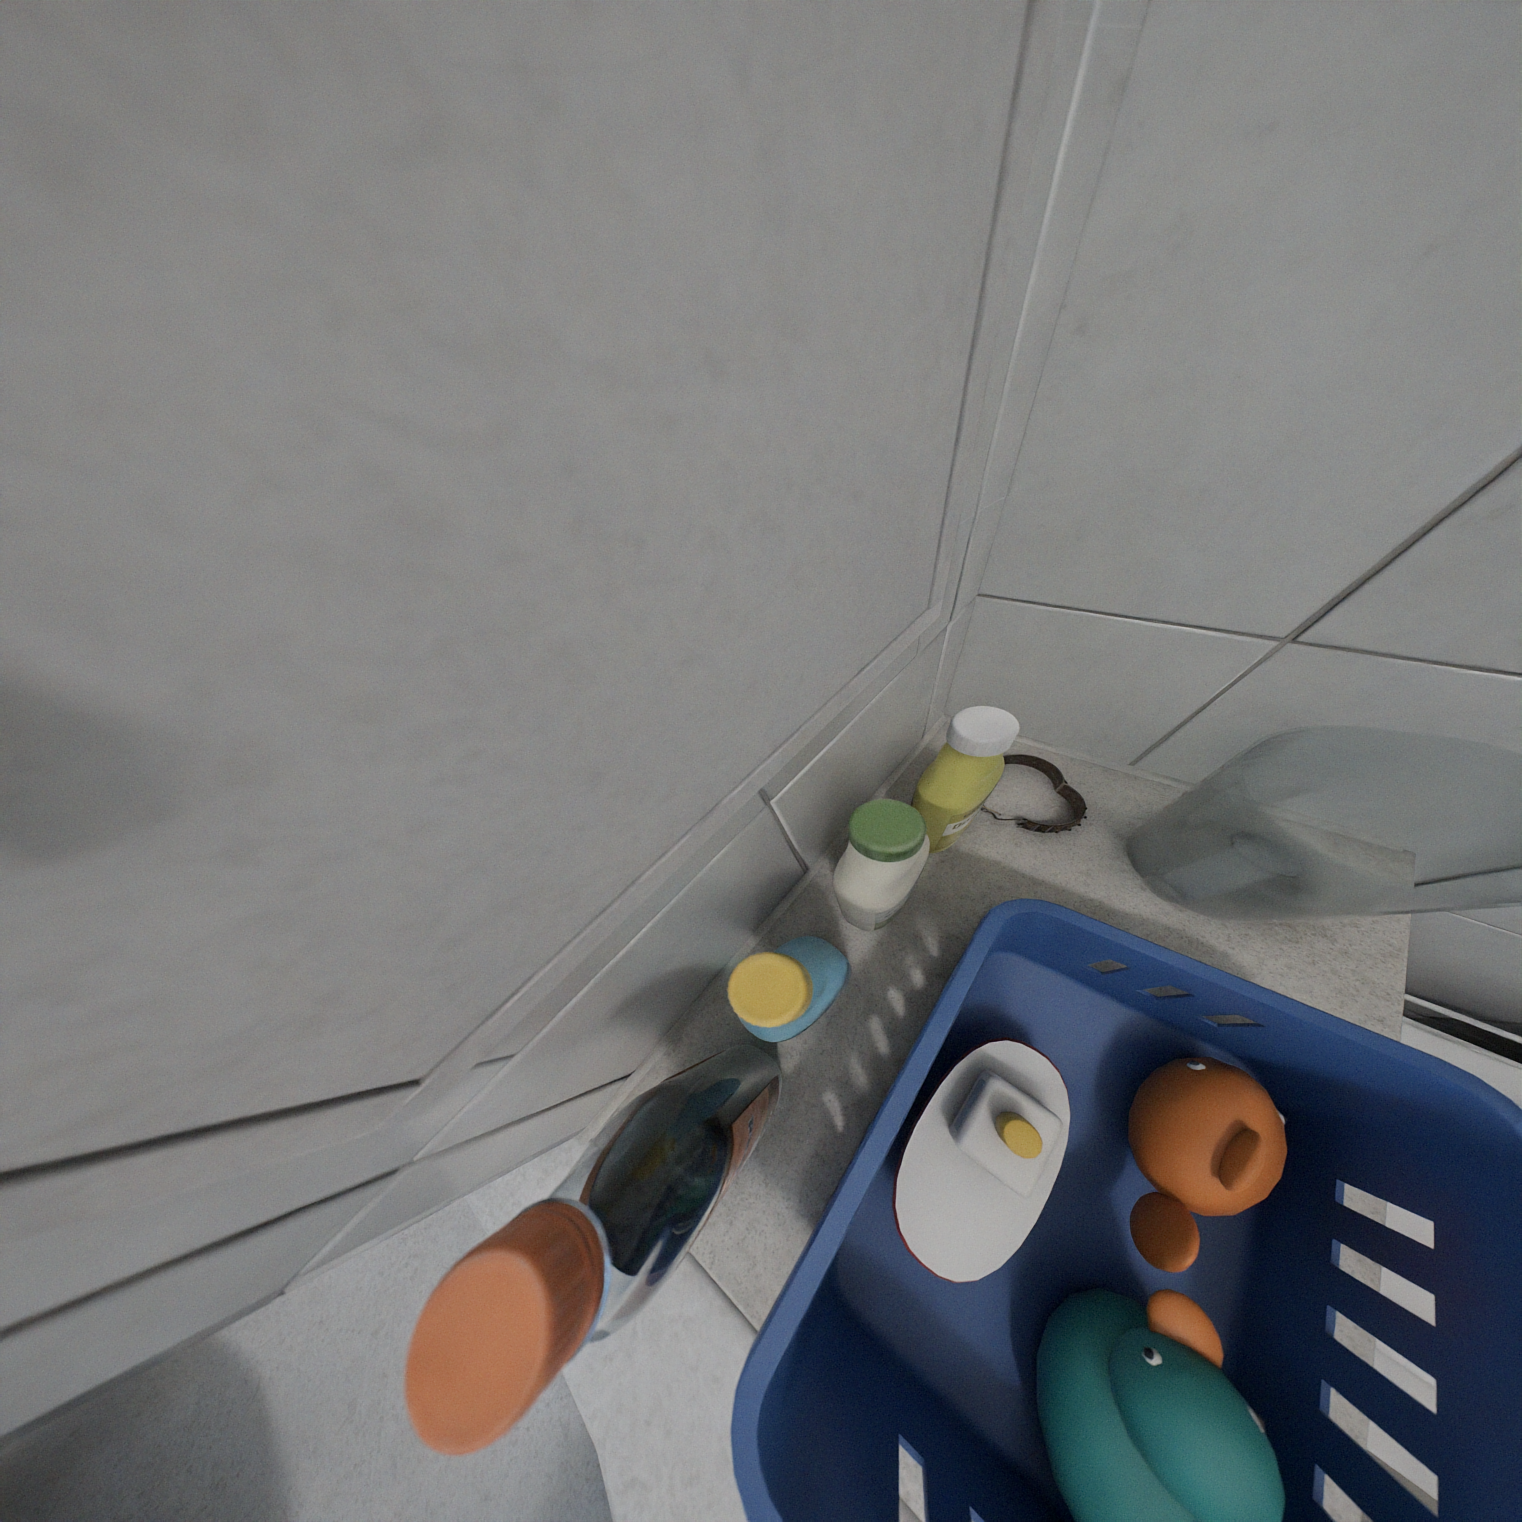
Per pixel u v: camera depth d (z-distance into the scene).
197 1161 0.084
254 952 0.073
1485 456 0.155
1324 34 0.114
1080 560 0.253
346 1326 0.510
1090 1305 0.182
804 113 0.069
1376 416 0.159
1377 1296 0.161
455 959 0.108
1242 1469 0.131
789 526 0.118
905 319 0.110
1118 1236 0.209
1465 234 0.125
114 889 0.056
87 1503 0.453
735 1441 0.139
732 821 0.194
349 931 0.084
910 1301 0.206
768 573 0.121
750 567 0.115
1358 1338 0.183
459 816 0.088
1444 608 0.192
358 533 0.056
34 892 0.052
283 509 0.051
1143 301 0.164
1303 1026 0.187
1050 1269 0.205
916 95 0.082
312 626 0.058
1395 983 0.256
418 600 0.065
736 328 0.079
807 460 0.110
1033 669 0.339
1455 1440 0.132
